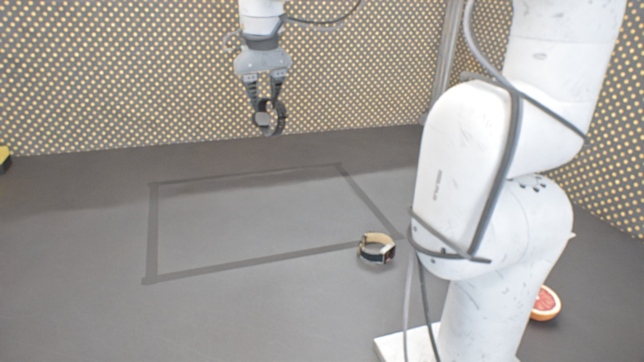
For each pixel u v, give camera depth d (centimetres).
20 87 110.0
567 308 71.4
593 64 33.9
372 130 148.0
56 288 70.7
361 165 120.8
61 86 113.1
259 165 118.0
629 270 81.6
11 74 108.1
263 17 66.9
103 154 120.4
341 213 96.4
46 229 86.0
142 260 78.3
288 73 132.5
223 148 127.9
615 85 92.6
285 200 100.8
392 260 81.4
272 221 92.2
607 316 70.1
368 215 96.1
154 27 114.1
